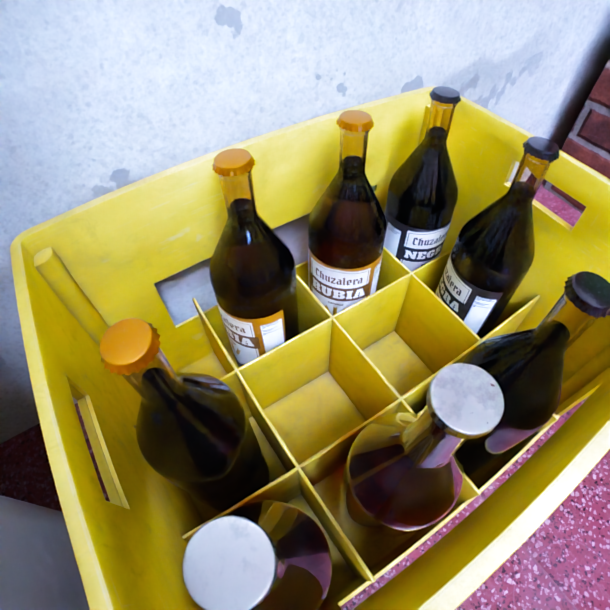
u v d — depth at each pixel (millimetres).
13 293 334
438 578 152
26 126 250
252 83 328
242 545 125
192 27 266
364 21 338
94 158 297
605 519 390
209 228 373
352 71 375
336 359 455
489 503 229
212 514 403
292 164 374
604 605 344
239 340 405
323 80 365
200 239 376
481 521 197
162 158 333
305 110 381
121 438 281
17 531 197
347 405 477
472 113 382
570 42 538
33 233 272
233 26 281
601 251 329
